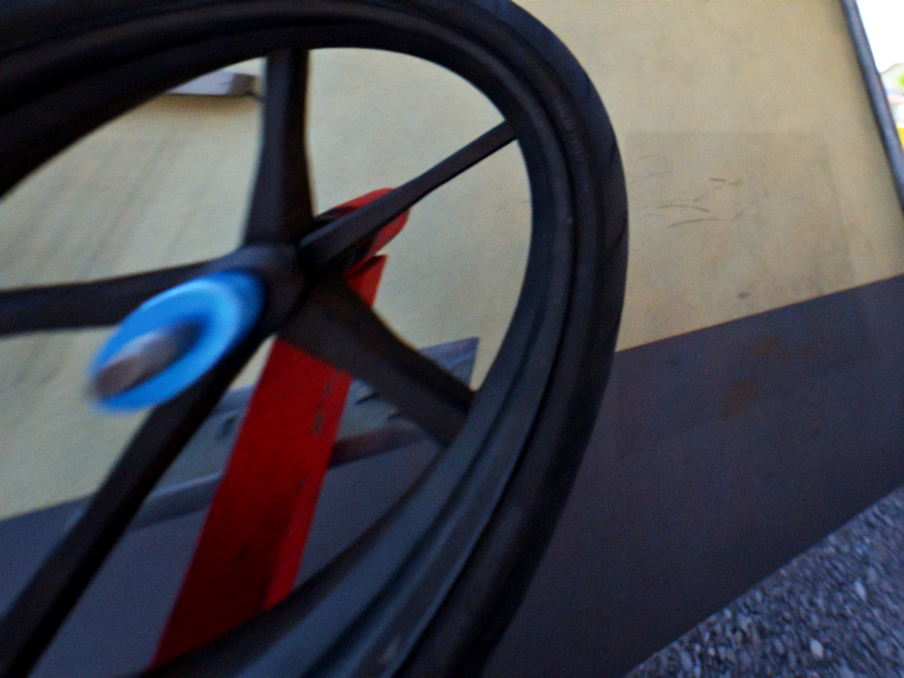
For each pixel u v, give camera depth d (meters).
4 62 0.186
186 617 0.212
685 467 0.578
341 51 0.614
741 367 0.676
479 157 0.290
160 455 0.178
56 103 0.206
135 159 0.468
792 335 0.743
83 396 0.385
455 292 0.548
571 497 0.510
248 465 0.242
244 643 0.173
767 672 0.466
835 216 0.920
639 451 0.562
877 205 0.999
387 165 0.576
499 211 0.615
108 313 0.187
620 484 0.537
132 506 0.174
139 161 0.469
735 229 0.787
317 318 0.216
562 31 0.808
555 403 0.217
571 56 0.336
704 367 0.649
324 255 0.227
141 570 0.360
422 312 0.523
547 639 0.449
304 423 0.258
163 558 0.367
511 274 0.586
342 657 0.163
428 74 0.656
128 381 0.138
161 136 0.486
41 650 0.155
